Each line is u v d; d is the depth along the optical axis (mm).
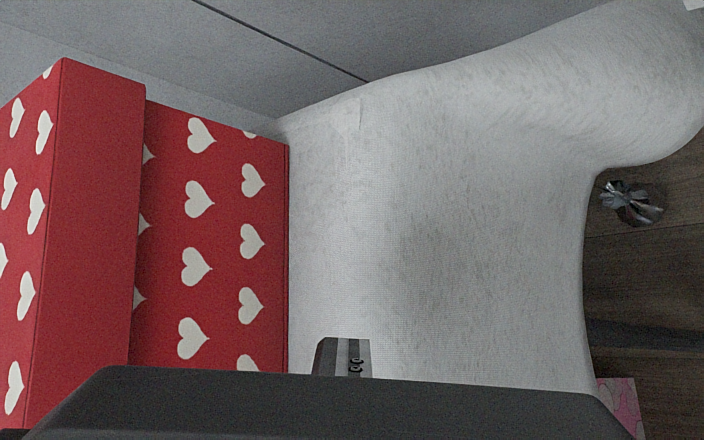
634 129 355
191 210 269
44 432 94
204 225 272
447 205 300
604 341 562
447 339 284
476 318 300
